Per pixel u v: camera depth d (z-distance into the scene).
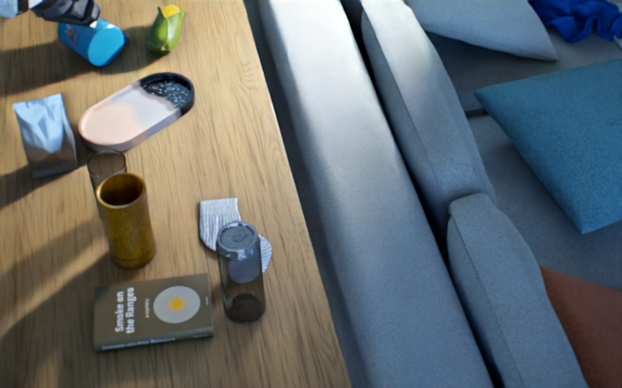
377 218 1.789
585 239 2.208
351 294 1.700
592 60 2.650
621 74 2.421
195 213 1.858
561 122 2.272
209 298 1.689
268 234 1.819
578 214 2.133
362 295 1.677
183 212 1.860
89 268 1.768
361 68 2.094
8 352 1.646
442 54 2.678
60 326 1.681
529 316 1.575
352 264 1.724
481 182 1.862
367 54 2.187
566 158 2.213
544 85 2.360
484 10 2.553
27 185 1.914
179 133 2.011
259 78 2.128
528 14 2.637
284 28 2.186
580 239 2.208
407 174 1.887
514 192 2.312
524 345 1.543
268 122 2.030
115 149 1.968
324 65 2.092
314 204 1.927
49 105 1.861
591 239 2.209
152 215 1.855
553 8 2.737
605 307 1.743
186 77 2.098
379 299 1.662
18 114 1.848
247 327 1.675
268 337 1.660
